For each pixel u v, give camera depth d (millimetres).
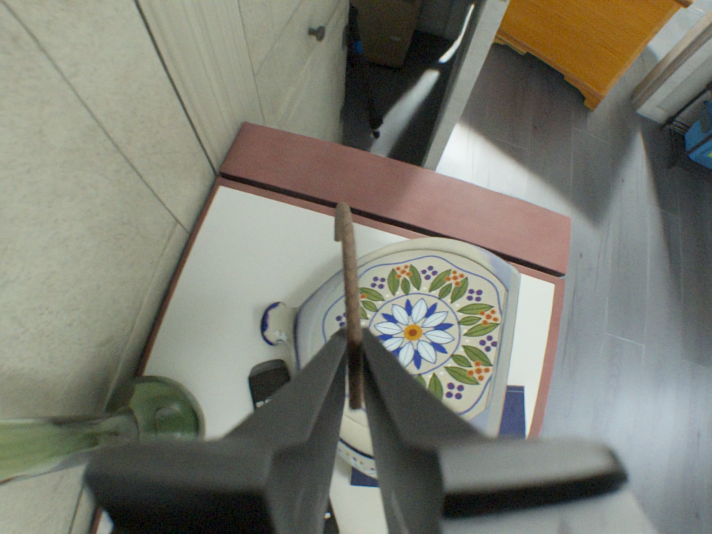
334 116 1122
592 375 1182
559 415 1142
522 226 484
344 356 108
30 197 216
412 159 1383
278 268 455
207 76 382
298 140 507
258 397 392
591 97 1460
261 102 555
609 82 1353
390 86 1481
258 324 435
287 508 57
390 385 88
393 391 86
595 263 1299
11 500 245
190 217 455
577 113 1502
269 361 419
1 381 221
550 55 1447
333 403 95
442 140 933
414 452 61
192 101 373
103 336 348
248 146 502
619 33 1159
